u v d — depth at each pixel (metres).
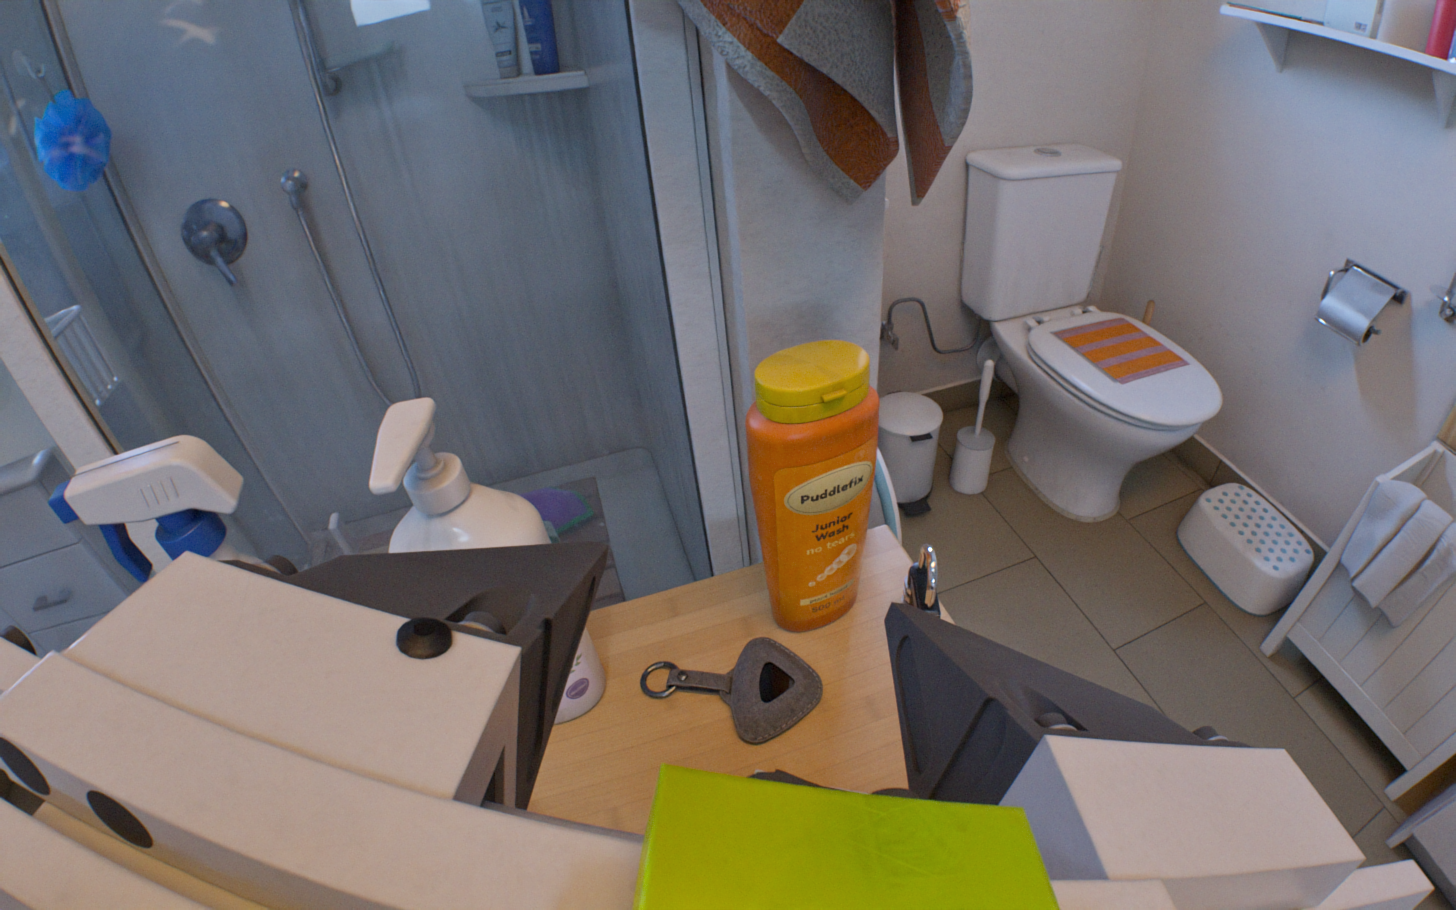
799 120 0.326
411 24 0.964
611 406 1.591
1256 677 1.200
